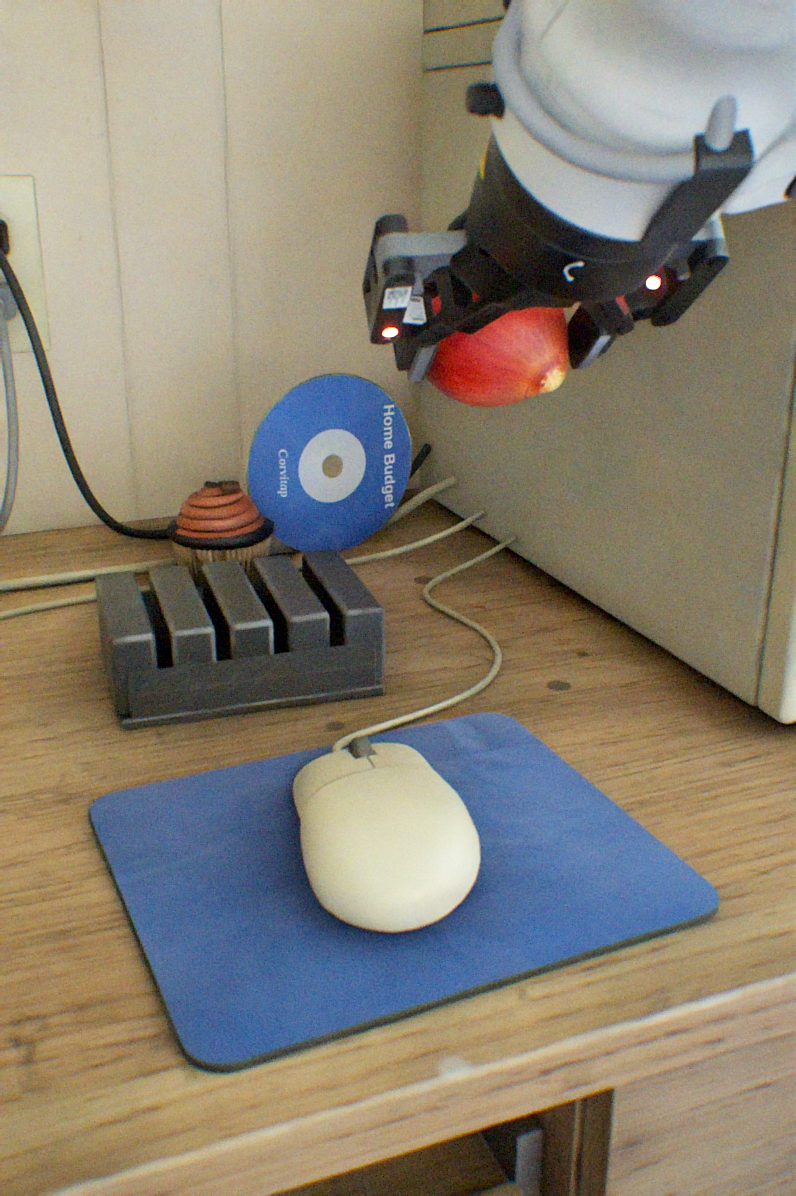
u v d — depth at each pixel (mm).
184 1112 343
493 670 613
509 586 735
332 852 410
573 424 671
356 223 867
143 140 796
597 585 671
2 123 762
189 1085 353
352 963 398
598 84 316
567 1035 371
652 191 344
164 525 851
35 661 634
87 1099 348
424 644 653
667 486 595
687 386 569
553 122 331
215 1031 368
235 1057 358
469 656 638
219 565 638
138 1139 334
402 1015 378
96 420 846
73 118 776
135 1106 345
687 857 461
